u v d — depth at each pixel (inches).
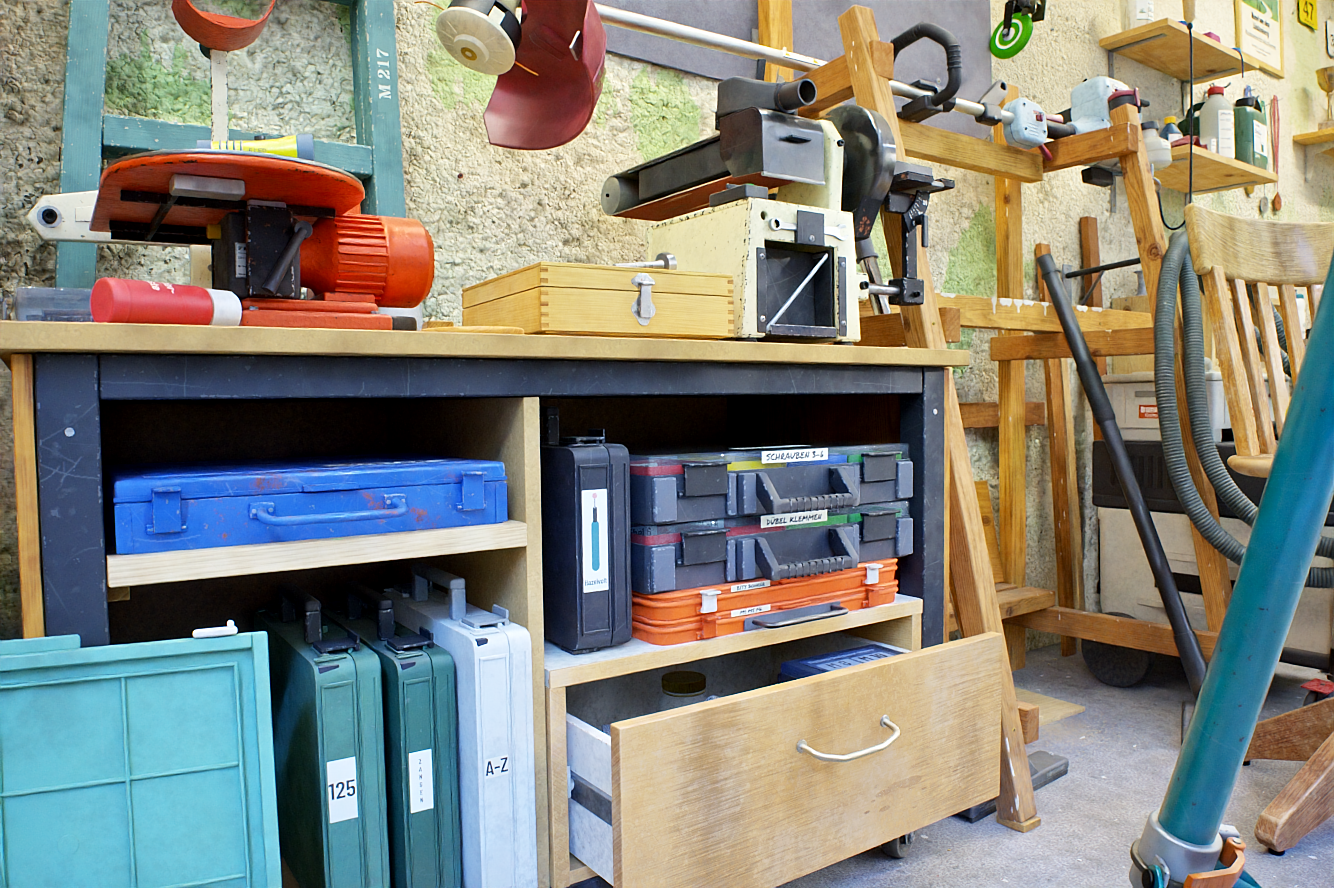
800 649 56.48
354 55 53.72
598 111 64.44
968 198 86.99
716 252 49.12
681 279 43.78
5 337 26.49
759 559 44.01
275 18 52.29
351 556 33.36
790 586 45.53
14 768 26.90
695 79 68.94
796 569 44.12
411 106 56.84
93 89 44.22
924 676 43.13
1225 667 27.19
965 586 56.16
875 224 80.13
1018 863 50.56
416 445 47.70
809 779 39.16
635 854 34.27
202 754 29.14
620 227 65.58
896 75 80.45
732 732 36.72
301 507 32.80
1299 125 129.87
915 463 51.11
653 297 43.05
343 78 54.46
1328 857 49.33
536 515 37.77
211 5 50.16
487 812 36.15
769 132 48.63
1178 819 28.34
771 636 44.72
